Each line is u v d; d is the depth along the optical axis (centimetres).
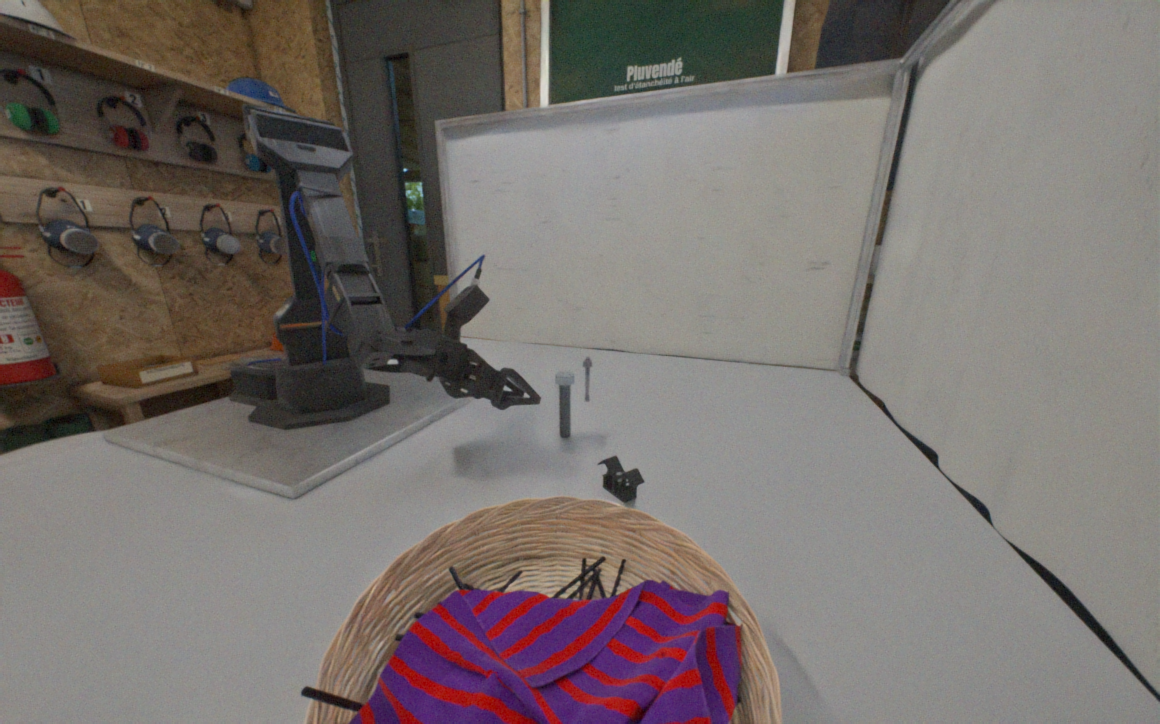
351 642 23.4
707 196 99.0
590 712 21.0
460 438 61.3
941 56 68.1
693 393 81.9
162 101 162.6
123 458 54.7
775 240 96.7
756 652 22.3
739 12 132.0
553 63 154.8
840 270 93.8
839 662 27.8
